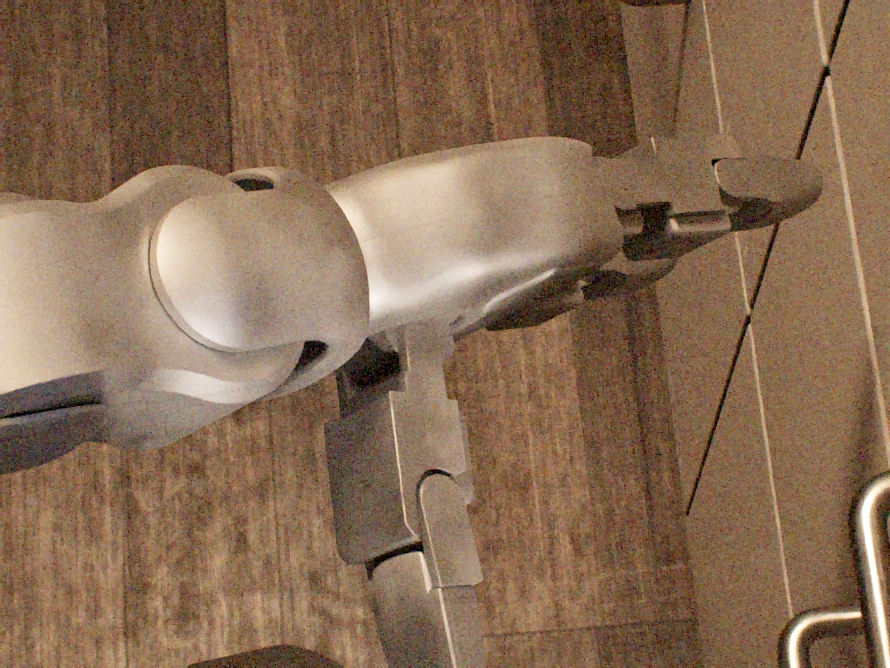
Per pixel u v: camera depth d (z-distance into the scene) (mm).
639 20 1241
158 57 1441
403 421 535
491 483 1333
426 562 528
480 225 539
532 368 1360
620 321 1371
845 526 766
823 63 742
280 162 1413
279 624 1303
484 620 1302
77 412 467
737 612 1043
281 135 1420
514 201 545
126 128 1423
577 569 1313
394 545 531
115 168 1412
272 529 1324
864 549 564
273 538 1322
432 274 535
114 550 1320
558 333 1368
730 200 605
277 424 1348
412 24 1449
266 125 1423
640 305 1374
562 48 1441
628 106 1425
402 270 531
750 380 949
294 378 529
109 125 1424
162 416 500
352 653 1296
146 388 479
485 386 1356
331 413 1350
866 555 564
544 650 1295
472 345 1366
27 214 463
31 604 1308
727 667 1092
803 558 854
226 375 493
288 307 502
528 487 1332
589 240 556
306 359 543
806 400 821
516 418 1348
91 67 1439
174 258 488
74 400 463
